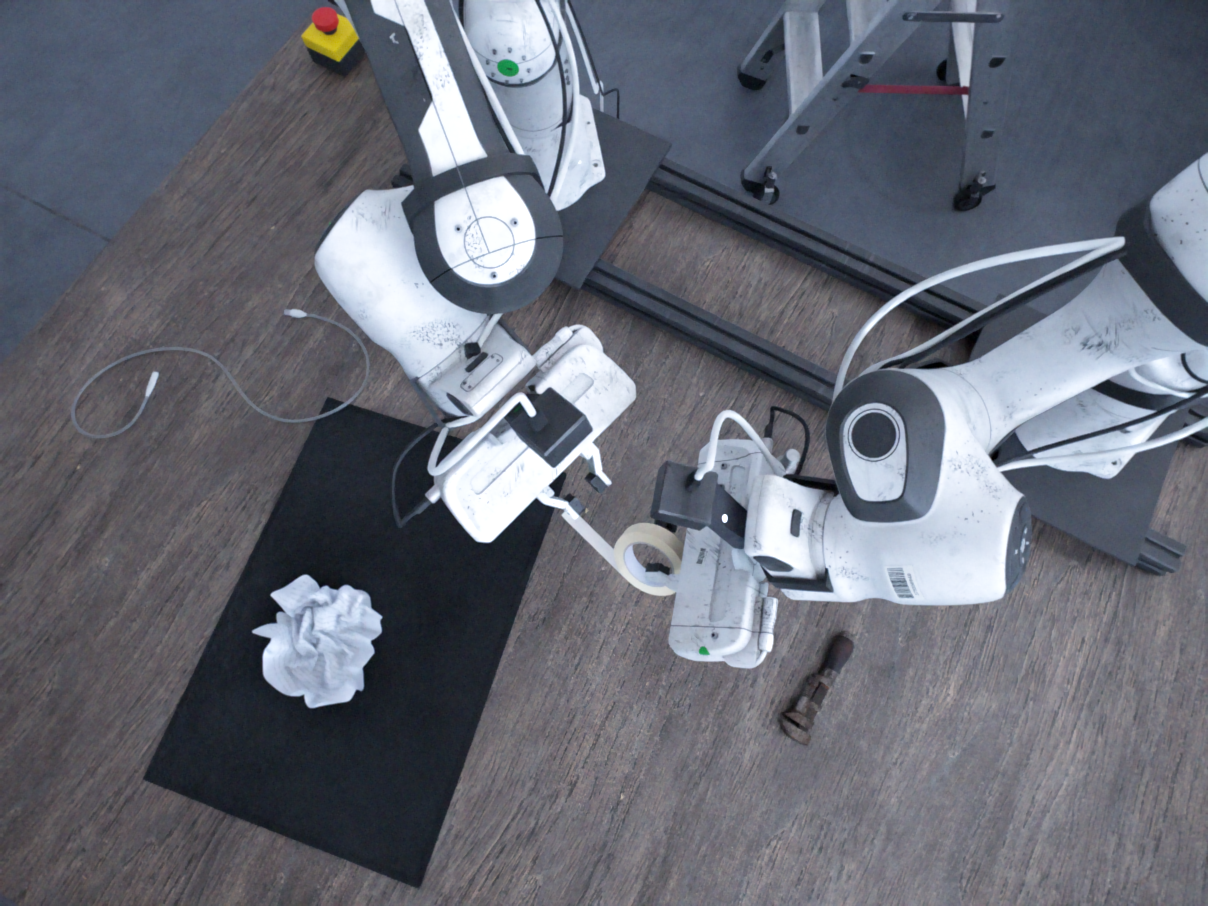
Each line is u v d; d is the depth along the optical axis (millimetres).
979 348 1076
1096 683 981
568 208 1145
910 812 933
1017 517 514
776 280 1161
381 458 1066
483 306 528
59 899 899
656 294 1107
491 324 613
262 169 1220
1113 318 522
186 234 1182
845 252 1138
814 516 592
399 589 1010
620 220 1139
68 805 931
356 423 1082
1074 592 1017
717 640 629
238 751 947
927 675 983
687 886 907
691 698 973
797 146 2094
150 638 993
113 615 1002
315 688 966
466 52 481
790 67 2076
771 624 623
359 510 1043
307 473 1059
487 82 597
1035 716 968
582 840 921
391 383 1106
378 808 928
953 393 554
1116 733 962
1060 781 944
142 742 953
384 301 579
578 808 932
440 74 478
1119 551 987
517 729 960
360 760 944
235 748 948
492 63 805
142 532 1036
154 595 1010
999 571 510
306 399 1097
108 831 922
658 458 1072
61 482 1057
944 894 905
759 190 2220
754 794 938
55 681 976
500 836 922
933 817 931
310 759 944
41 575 1017
